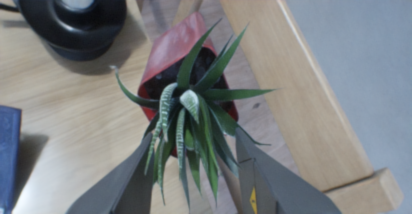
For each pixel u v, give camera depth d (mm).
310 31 1453
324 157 303
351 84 1318
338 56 1344
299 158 334
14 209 246
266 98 359
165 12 1408
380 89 1203
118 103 326
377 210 261
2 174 236
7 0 316
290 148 343
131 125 323
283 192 91
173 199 311
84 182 278
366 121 1295
